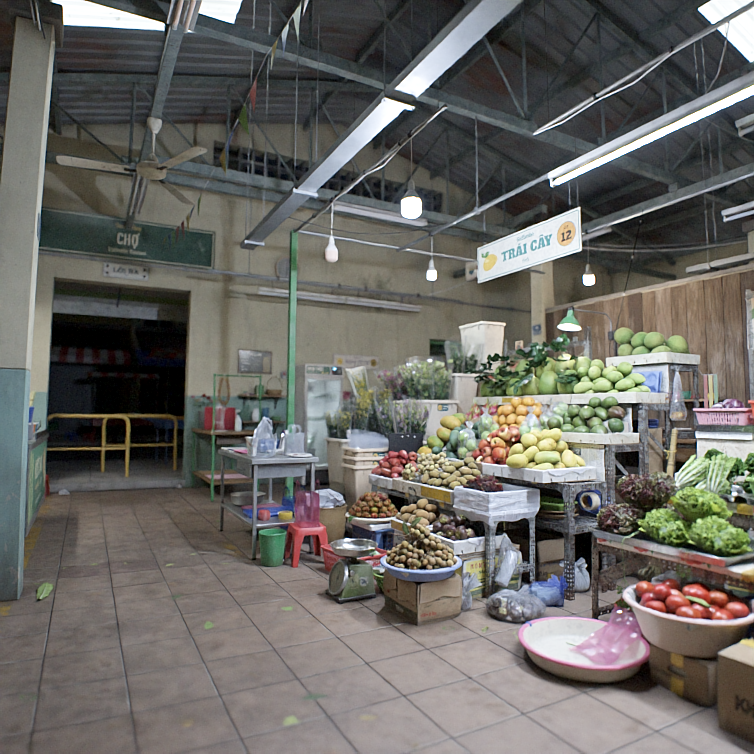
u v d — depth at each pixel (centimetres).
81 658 220.8
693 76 629.5
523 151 845.8
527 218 719.2
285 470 397.3
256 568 359.1
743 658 168.8
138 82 600.2
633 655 225.8
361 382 550.2
